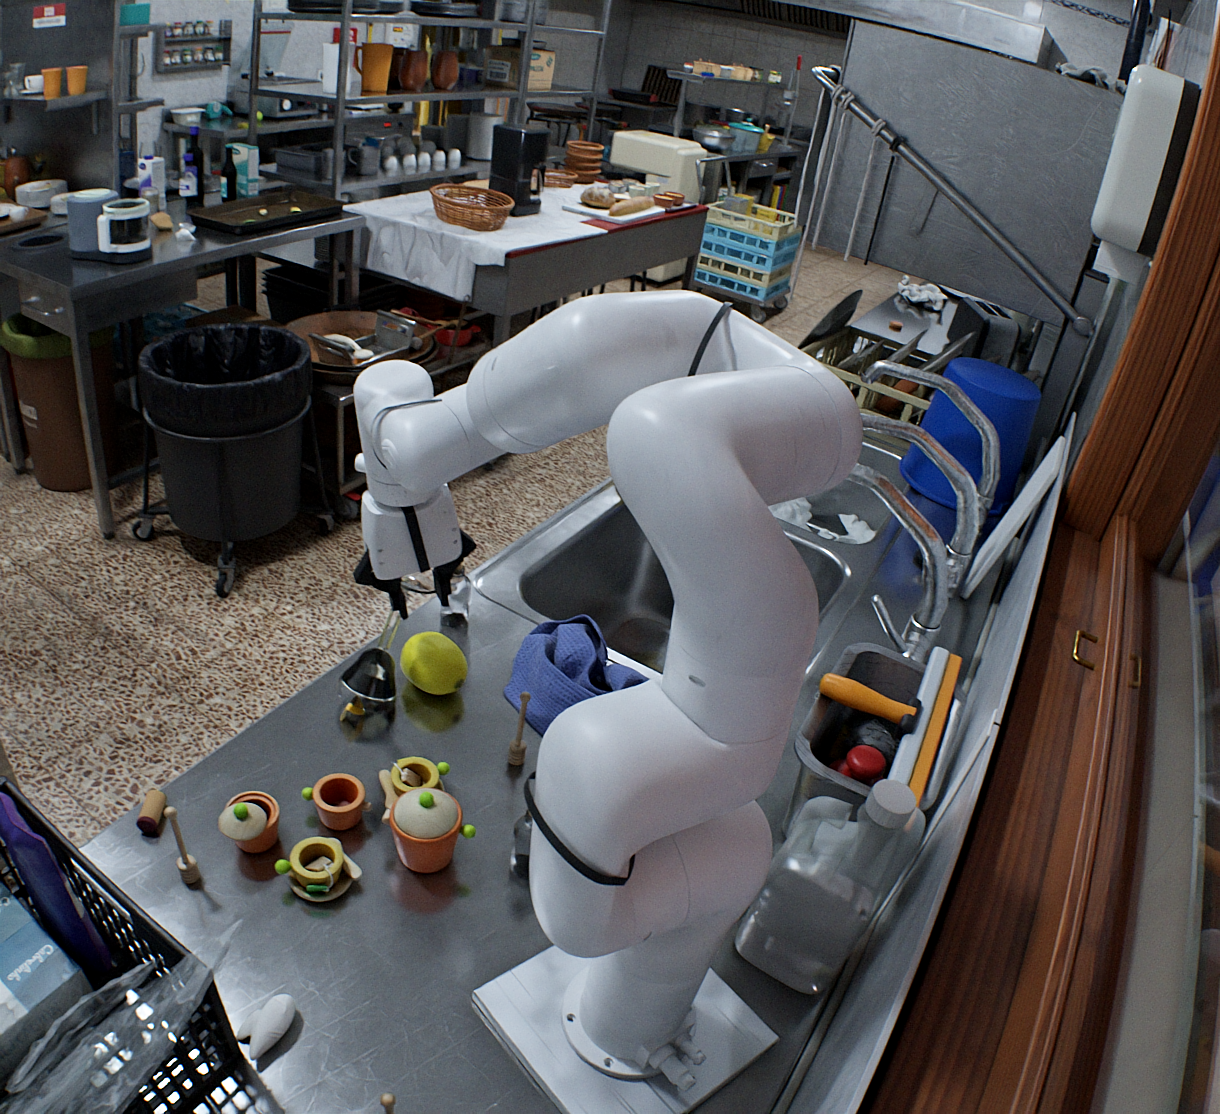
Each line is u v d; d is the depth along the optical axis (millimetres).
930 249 1917
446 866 905
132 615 2403
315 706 1069
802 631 485
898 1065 532
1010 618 1096
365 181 3261
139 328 3233
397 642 1191
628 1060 725
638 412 460
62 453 2773
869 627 1368
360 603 2603
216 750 985
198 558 2669
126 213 2291
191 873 826
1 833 670
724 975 837
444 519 928
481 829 953
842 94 1823
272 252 3522
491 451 797
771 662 486
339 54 2864
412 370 817
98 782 1902
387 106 5731
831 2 6559
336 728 1045
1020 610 1000
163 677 2223
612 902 519
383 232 3113
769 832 609
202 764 963
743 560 449
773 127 7907
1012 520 1408
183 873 820
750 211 5477
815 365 537
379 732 1050
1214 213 940
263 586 2603
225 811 854
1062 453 1361
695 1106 710
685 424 450
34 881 638
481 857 922
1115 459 1160
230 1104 652
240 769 967
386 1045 728
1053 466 1306
